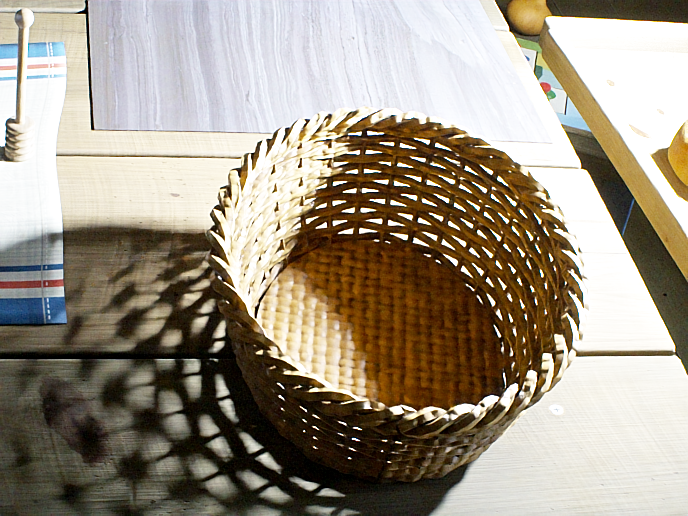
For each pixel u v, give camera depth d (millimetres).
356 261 885
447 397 800
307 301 849
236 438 764
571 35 1162
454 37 1137
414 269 886
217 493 731
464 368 820
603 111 1060
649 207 996
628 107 1106
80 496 718
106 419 762
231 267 749
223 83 1036
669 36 1183
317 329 831
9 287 832
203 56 1063
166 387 787
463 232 887
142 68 1040
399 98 1051
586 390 828
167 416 770
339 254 888
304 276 867
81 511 710
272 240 860
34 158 935
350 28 1126
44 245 866
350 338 828
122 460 741
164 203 916
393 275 879
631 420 813
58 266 853
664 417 818
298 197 877
